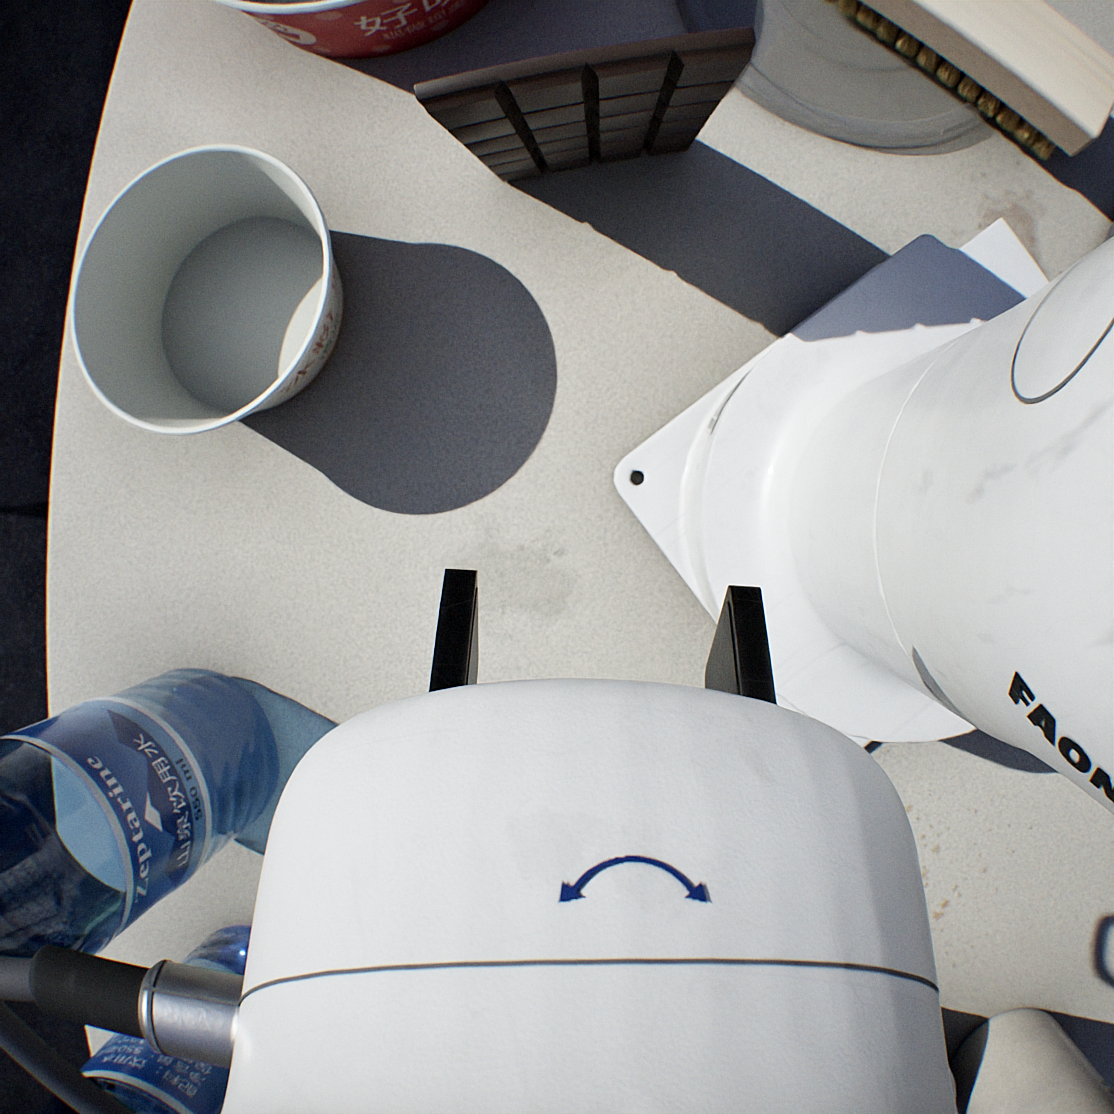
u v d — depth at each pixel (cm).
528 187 33.3
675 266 33.3
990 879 33.8
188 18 33.5
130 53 33.7
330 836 8.8
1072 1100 26.1
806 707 26.2
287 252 33.3
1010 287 25.4
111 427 34.5
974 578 10.6
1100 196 32.3
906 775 33.8
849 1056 7.2
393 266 33.7
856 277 33.0
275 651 34.6
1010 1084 29.2
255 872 35.1
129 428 34.4
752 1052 7.0
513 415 33.8
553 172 33.0
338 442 34.1
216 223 33.0
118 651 34.9
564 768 8.7
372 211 33.6
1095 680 8.5
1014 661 10.0
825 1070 7.0
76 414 34.5
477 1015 7.1
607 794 8.6
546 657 34.1
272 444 34.2
